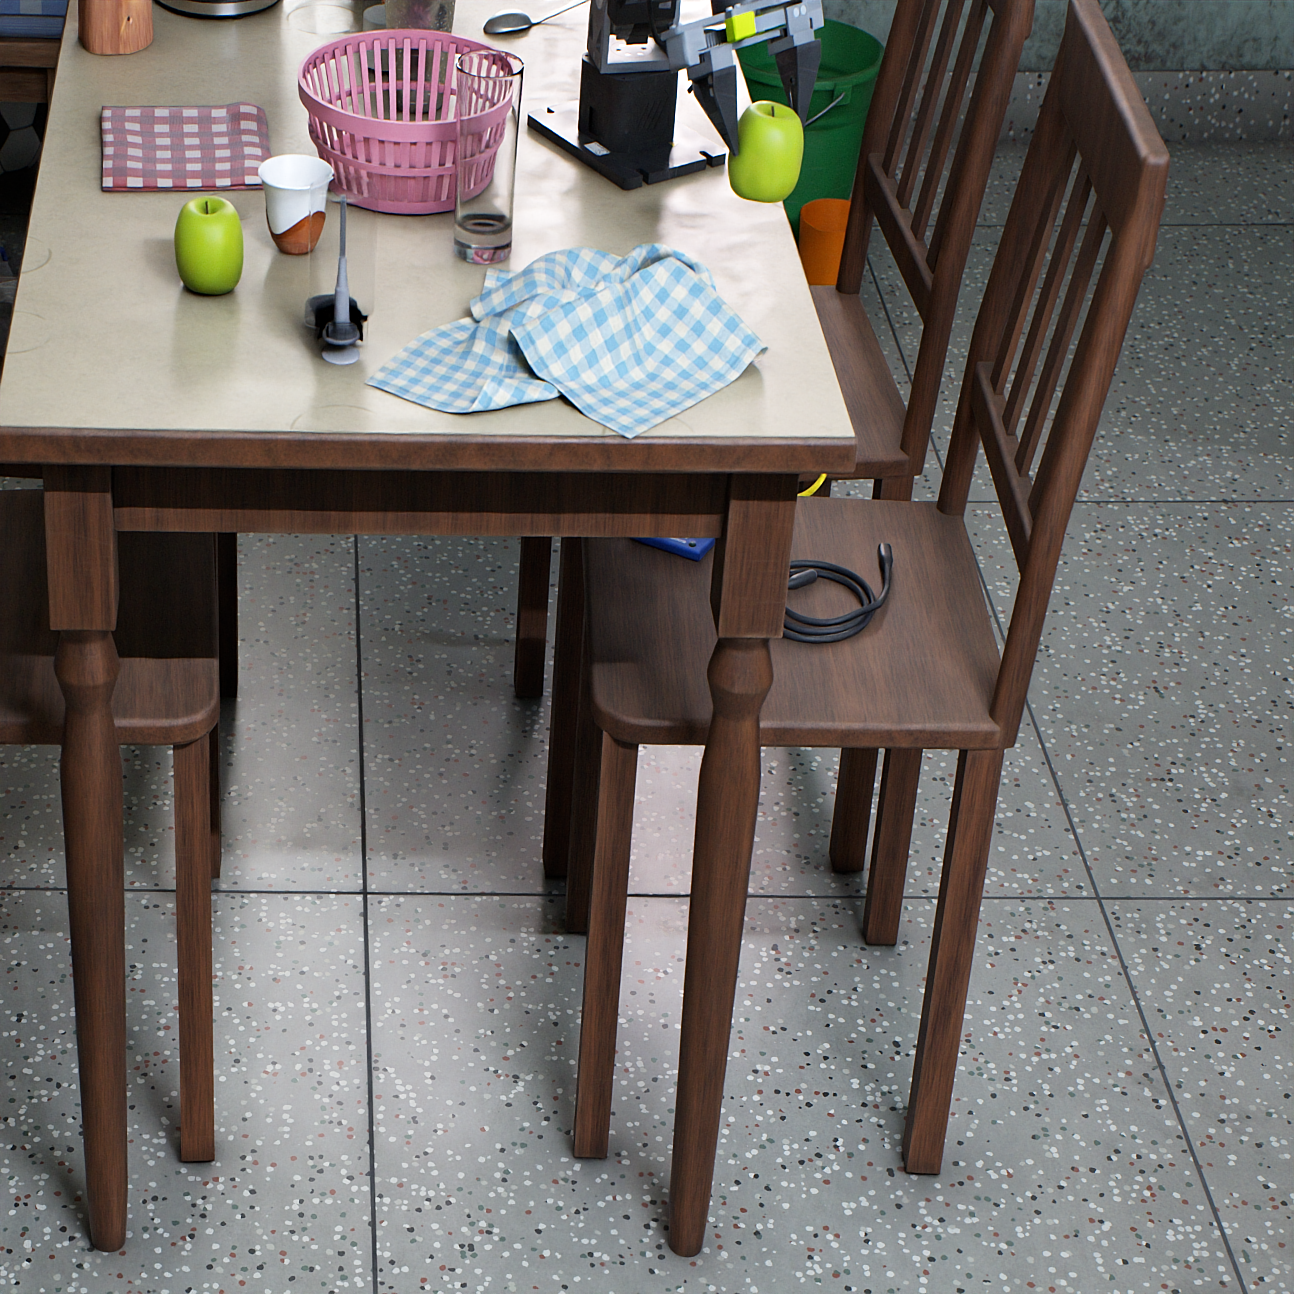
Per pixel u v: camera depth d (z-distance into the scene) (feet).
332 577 12.356
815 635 8.883
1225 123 16.267
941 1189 9.310
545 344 7.641
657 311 7.786
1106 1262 9.054
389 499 7.723
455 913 10.452
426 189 8.445
